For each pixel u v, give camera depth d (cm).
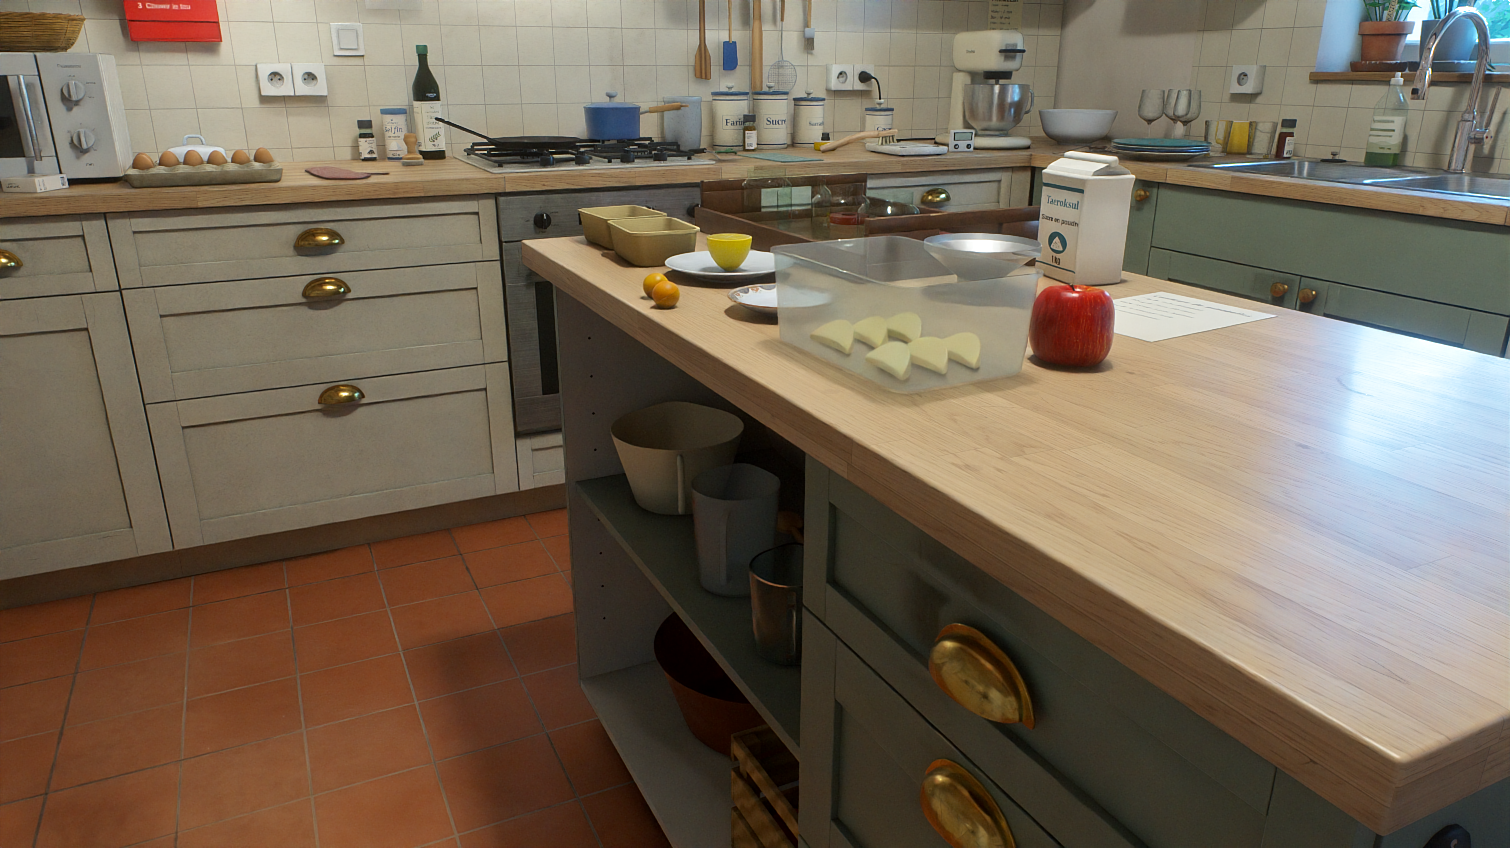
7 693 198.9
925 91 354.2
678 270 125.9
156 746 183.5
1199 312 112.2
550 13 292.4
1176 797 54.8
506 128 296.6
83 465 222.2
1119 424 77.4
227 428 232.8
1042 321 91.1
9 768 177.7
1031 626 62.5
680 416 171.2
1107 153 304.3
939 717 73.4
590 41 299.7
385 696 198.1
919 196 296.0
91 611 228.5
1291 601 51.8
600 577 178.4
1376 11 275.9
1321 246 228.9
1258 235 242.9
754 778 131.6
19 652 212.8
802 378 88.7
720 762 161.2
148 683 202.2
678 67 313.5
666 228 148.3
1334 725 42.4
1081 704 60.6
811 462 85.6
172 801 169.8
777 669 117.6
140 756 180.8
